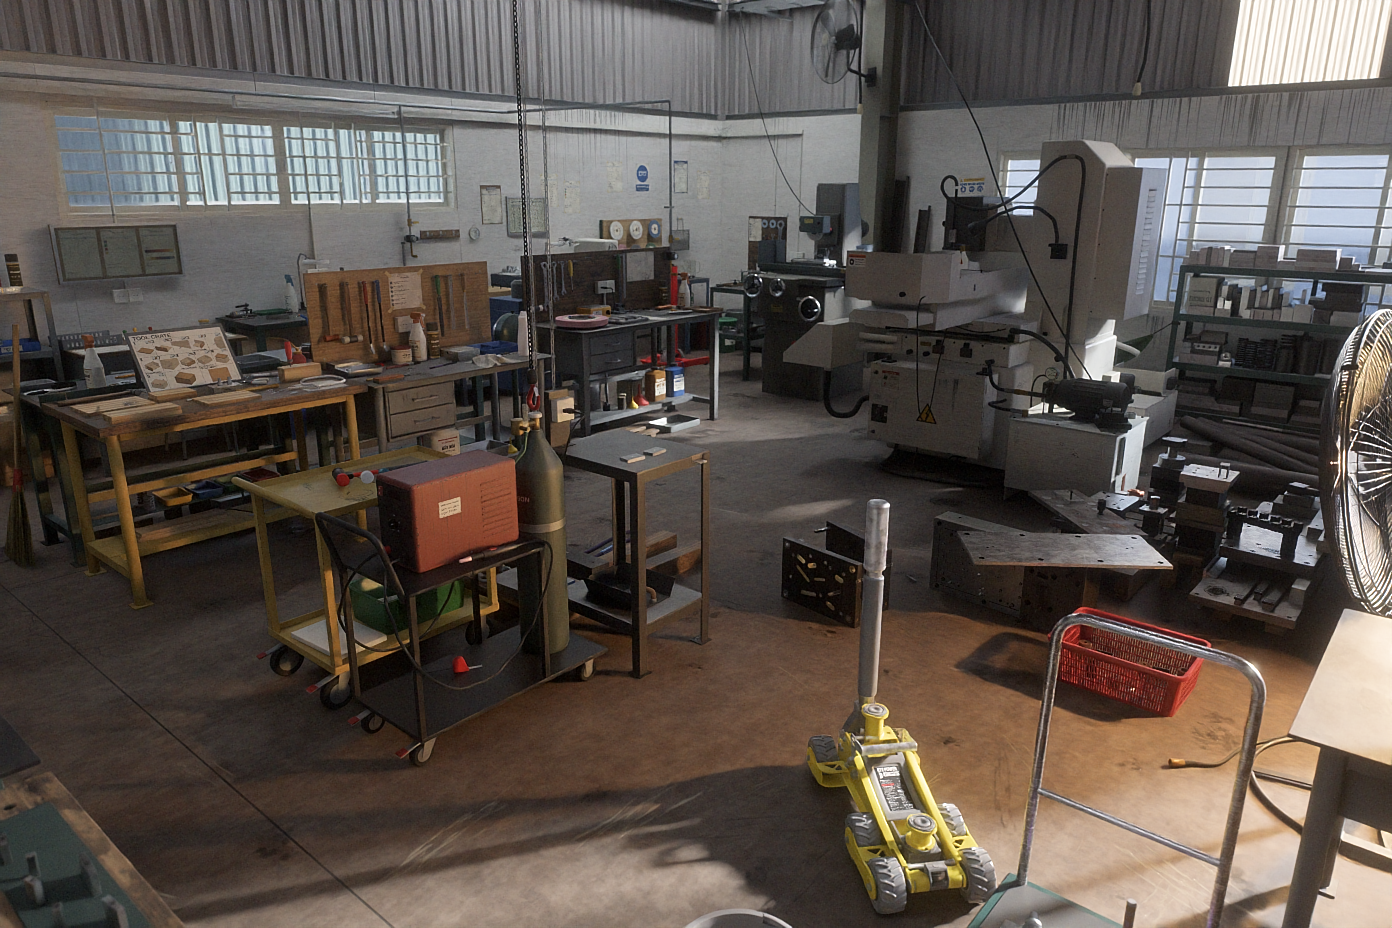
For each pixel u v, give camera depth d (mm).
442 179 8055
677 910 2399
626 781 2917
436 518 2918
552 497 3291
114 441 3900
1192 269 7248
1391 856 2367
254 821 2727
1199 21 7514
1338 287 6740
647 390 7289
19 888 1315
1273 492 5525
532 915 2380
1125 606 4150
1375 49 6852
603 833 2682
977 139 8709
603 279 6963
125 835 2666
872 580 2724
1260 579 3992
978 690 3453
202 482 5169
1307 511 4420
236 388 4509
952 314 5717
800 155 9935
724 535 4975
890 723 3238
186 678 3514
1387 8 6762
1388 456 2442
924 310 5539
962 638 3850
